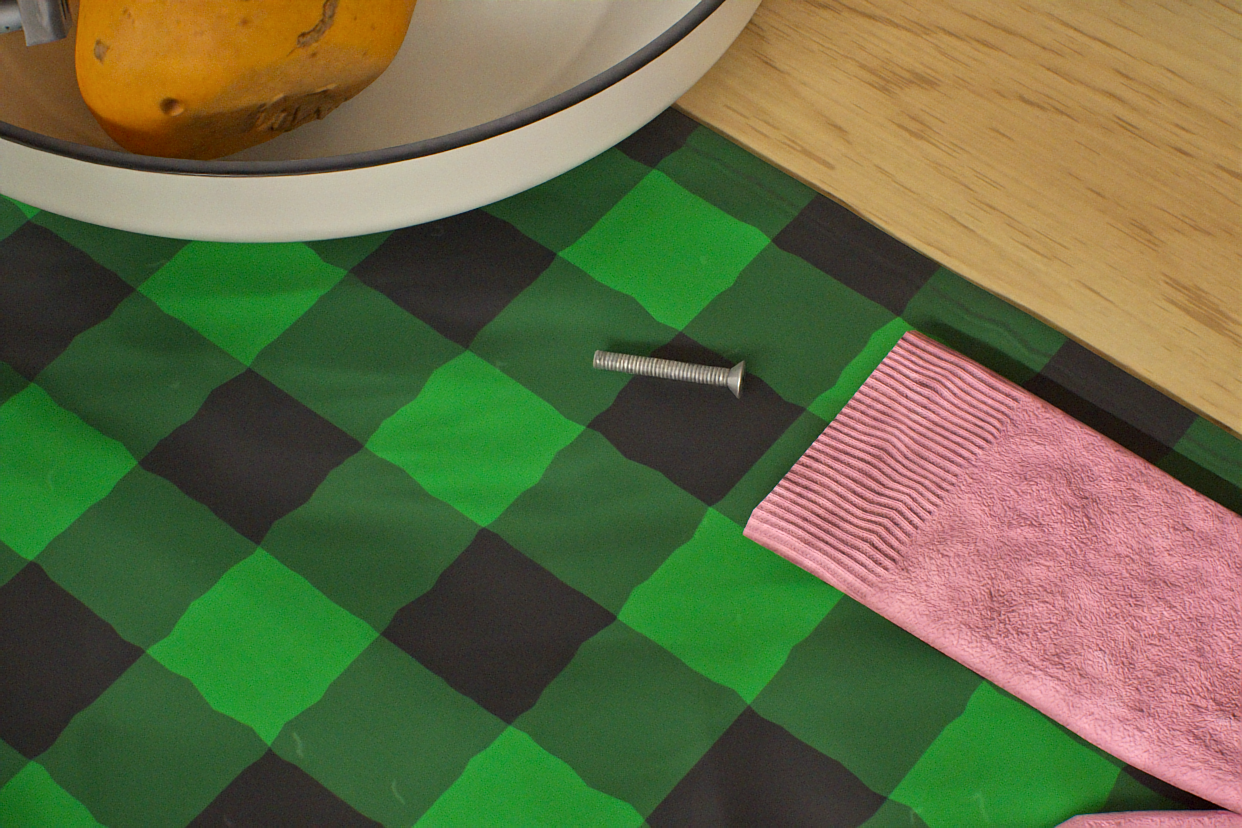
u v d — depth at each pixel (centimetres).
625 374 56.1
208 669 51.7
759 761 50.7
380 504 54.0
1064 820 50.1
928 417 54.7
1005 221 59.0
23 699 51.1
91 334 56.3
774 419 55.5
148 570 52.9
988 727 51.2
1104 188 59.6
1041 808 50.2
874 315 57.2
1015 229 58.8
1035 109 61.0
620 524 53.9
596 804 50.1
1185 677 51.2
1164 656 51.4
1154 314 57.5
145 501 53.9
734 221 58.6
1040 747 50.9
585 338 56.6
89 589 52.6
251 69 53.4
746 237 58.3
